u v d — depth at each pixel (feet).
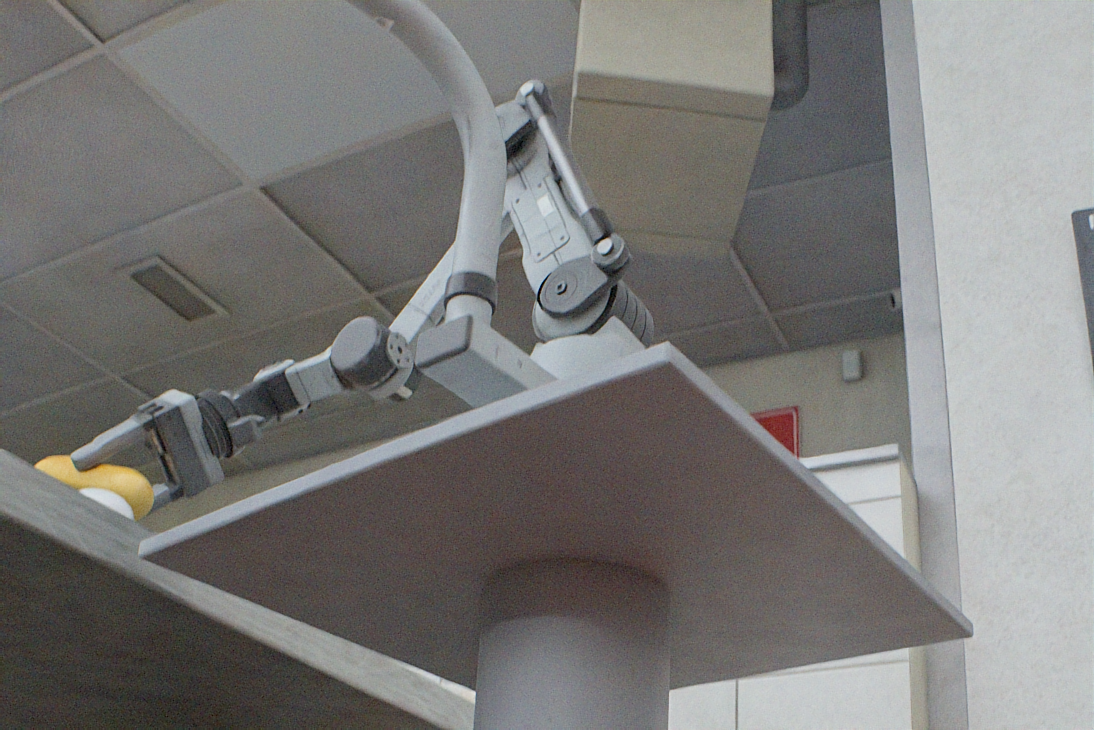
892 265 12.237
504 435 1.882
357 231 11.611
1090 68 5.036
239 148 10.318
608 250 2.515
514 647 2.324
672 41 7.351
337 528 2.205
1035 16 5.220
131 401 14.600
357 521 2.178
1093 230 4.682
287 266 12.089
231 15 8.818
